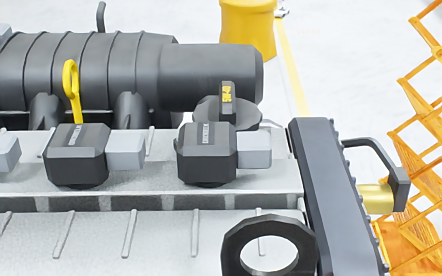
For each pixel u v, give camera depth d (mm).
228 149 354
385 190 457
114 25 3931
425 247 1706
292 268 282
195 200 374
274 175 386
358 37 3671
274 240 336
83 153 354
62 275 322
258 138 372
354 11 4141
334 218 345
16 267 324
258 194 372
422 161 1809
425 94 2929
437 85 3022
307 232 268
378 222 1975
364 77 3124
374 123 2666
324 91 2975
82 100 575
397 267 1749
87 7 4297
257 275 285
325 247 325
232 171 363
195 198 373
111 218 356
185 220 353
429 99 2878
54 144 358
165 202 375
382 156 473
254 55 575
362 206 362
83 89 570
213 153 354
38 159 420
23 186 378
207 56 569
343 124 2661
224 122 381
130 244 334
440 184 1855
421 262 1828
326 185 375
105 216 358
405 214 1826
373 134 2576
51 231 346
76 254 328
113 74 570
